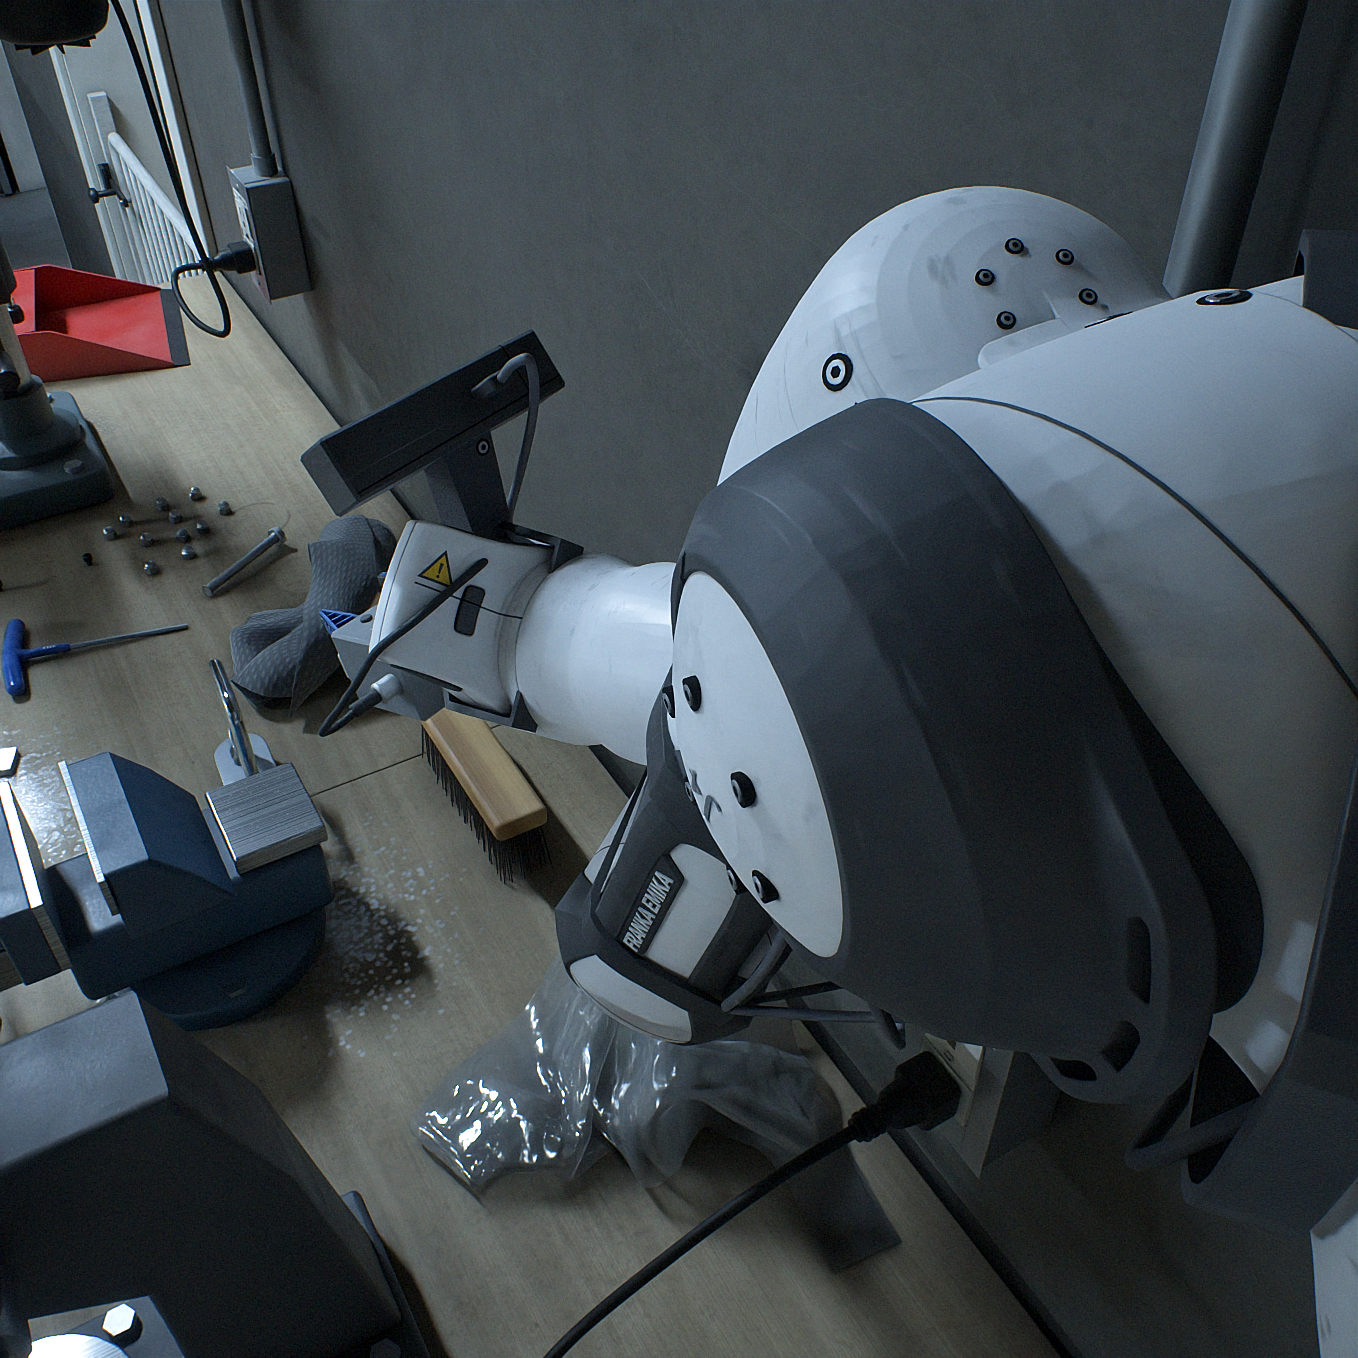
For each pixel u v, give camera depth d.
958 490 0.190
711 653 0.209
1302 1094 0.169
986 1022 0.199
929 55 0.469
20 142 4.323
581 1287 0.731
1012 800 0.179
